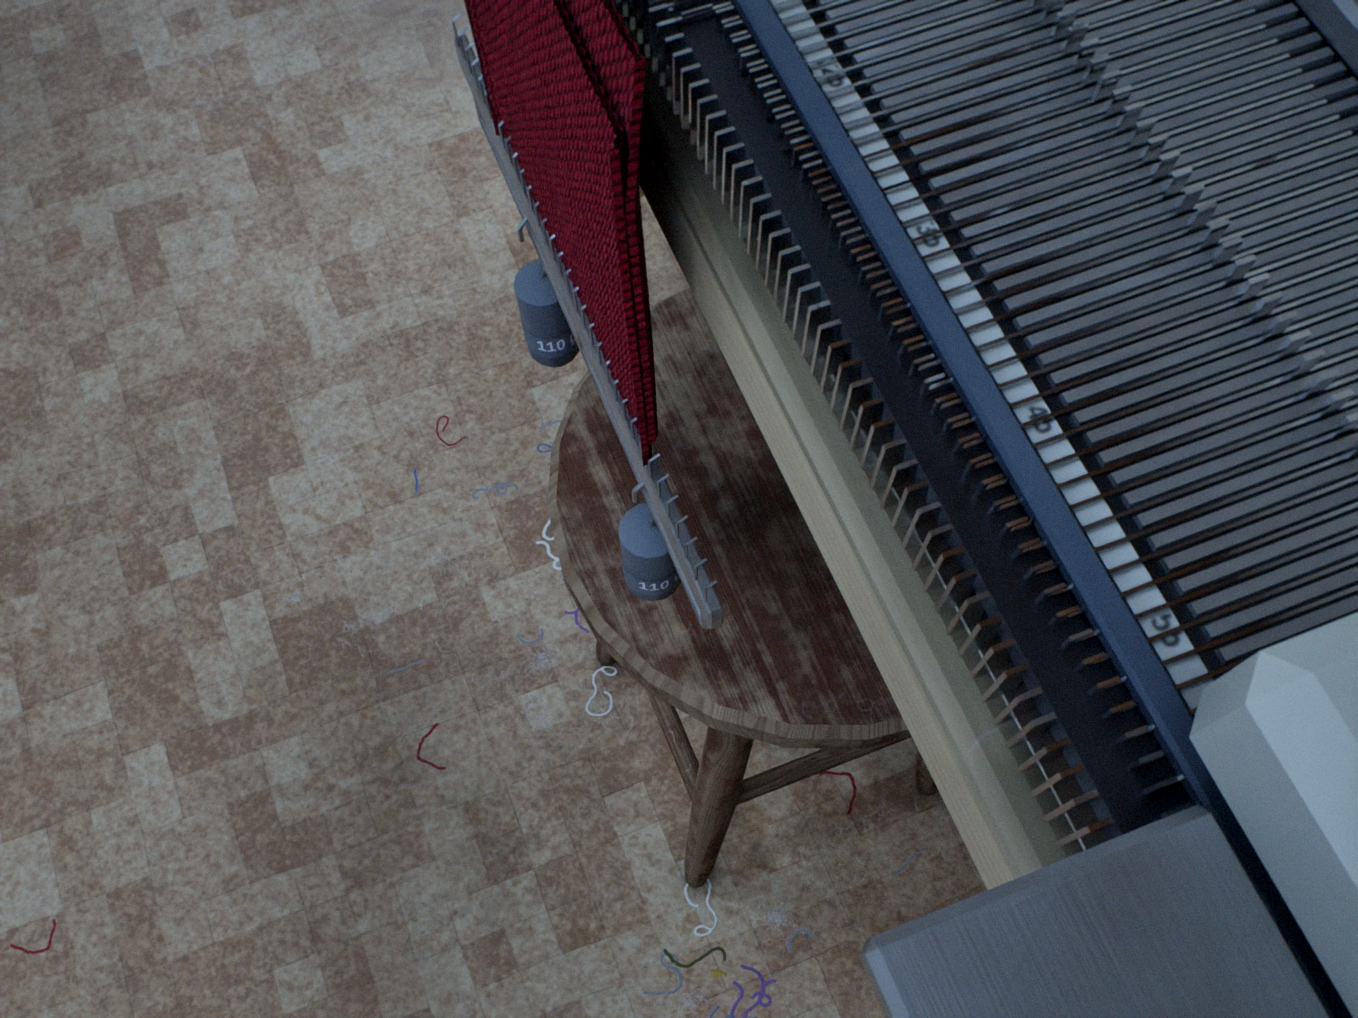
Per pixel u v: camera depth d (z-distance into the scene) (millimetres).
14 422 1092
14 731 980
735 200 185
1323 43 192
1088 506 163
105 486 1064
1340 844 115
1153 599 157
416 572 1023
